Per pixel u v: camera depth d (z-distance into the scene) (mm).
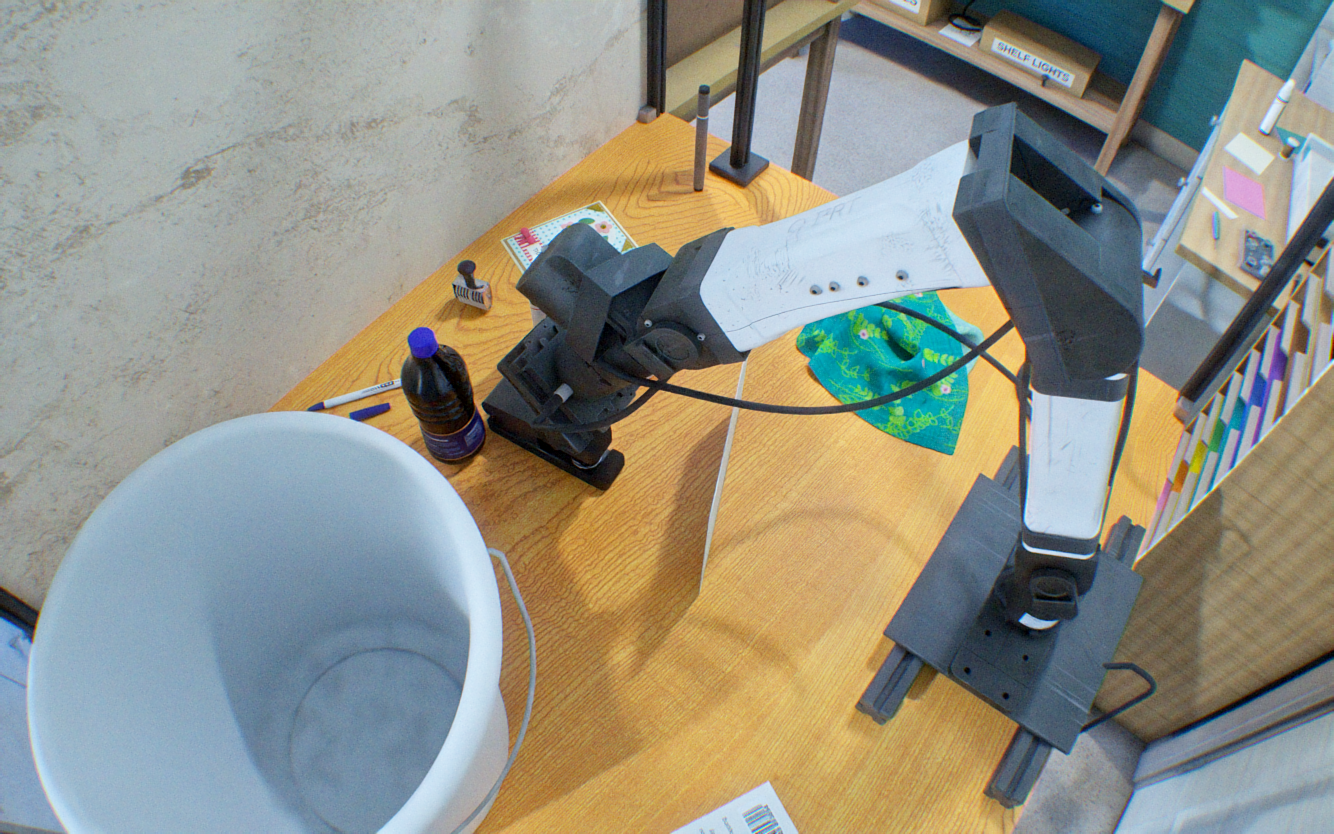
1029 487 519
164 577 479
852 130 2534
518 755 613
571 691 647
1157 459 792
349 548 574
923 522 747
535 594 697
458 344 860
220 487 484
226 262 664
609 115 1044
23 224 472
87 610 411
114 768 382
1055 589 551
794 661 666
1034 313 365
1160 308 1294
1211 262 1156
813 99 1730
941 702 644
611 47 965
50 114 450
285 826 552
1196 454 1185
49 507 603
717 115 2554
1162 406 835
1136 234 376
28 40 409
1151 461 790
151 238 582
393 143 763
